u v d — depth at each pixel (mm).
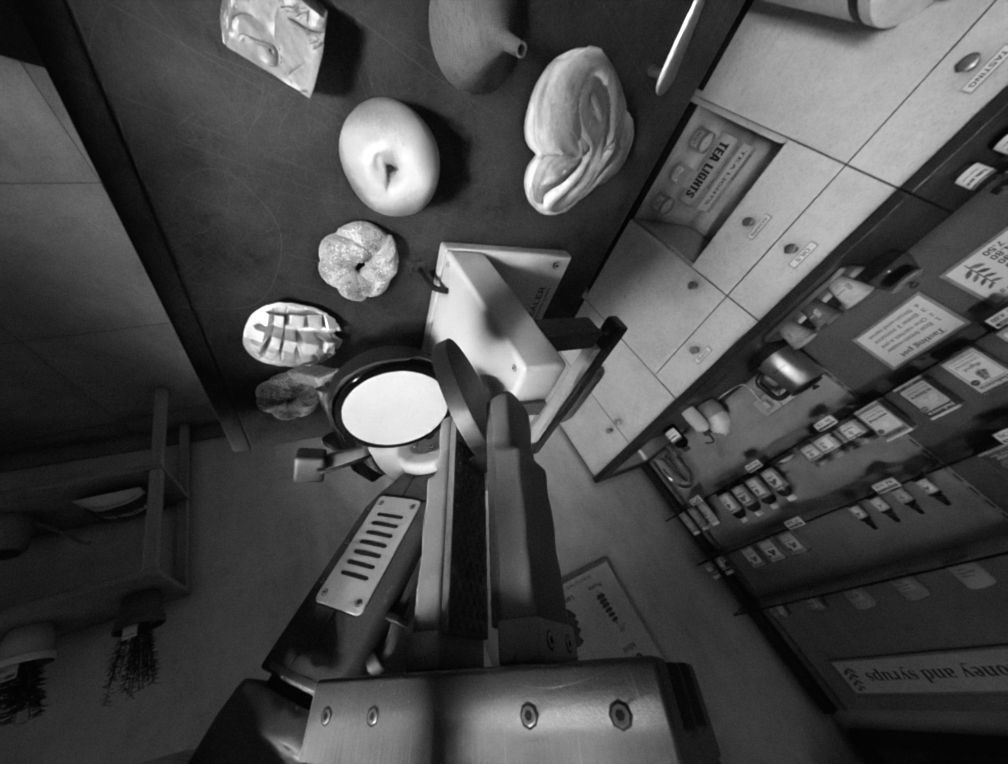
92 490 1186
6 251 937
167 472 1270
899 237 1092
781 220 1154
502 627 101
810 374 1324
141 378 1361
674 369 1565
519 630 98
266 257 375
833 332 1402
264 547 1426
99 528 1314
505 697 83
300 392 515
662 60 385
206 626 1228
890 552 1368
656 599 1767
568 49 342
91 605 1043
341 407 184
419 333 550
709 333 1410
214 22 245
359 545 228
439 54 300
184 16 238
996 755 1208
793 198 1118
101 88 248
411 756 87
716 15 372
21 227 913
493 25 271
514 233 479
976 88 808
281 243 370
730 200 1643
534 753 74
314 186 343
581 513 1962
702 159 1510
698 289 1418
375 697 102
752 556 1646
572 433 2235
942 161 854
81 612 1051
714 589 1898
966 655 1240
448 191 400
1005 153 851
